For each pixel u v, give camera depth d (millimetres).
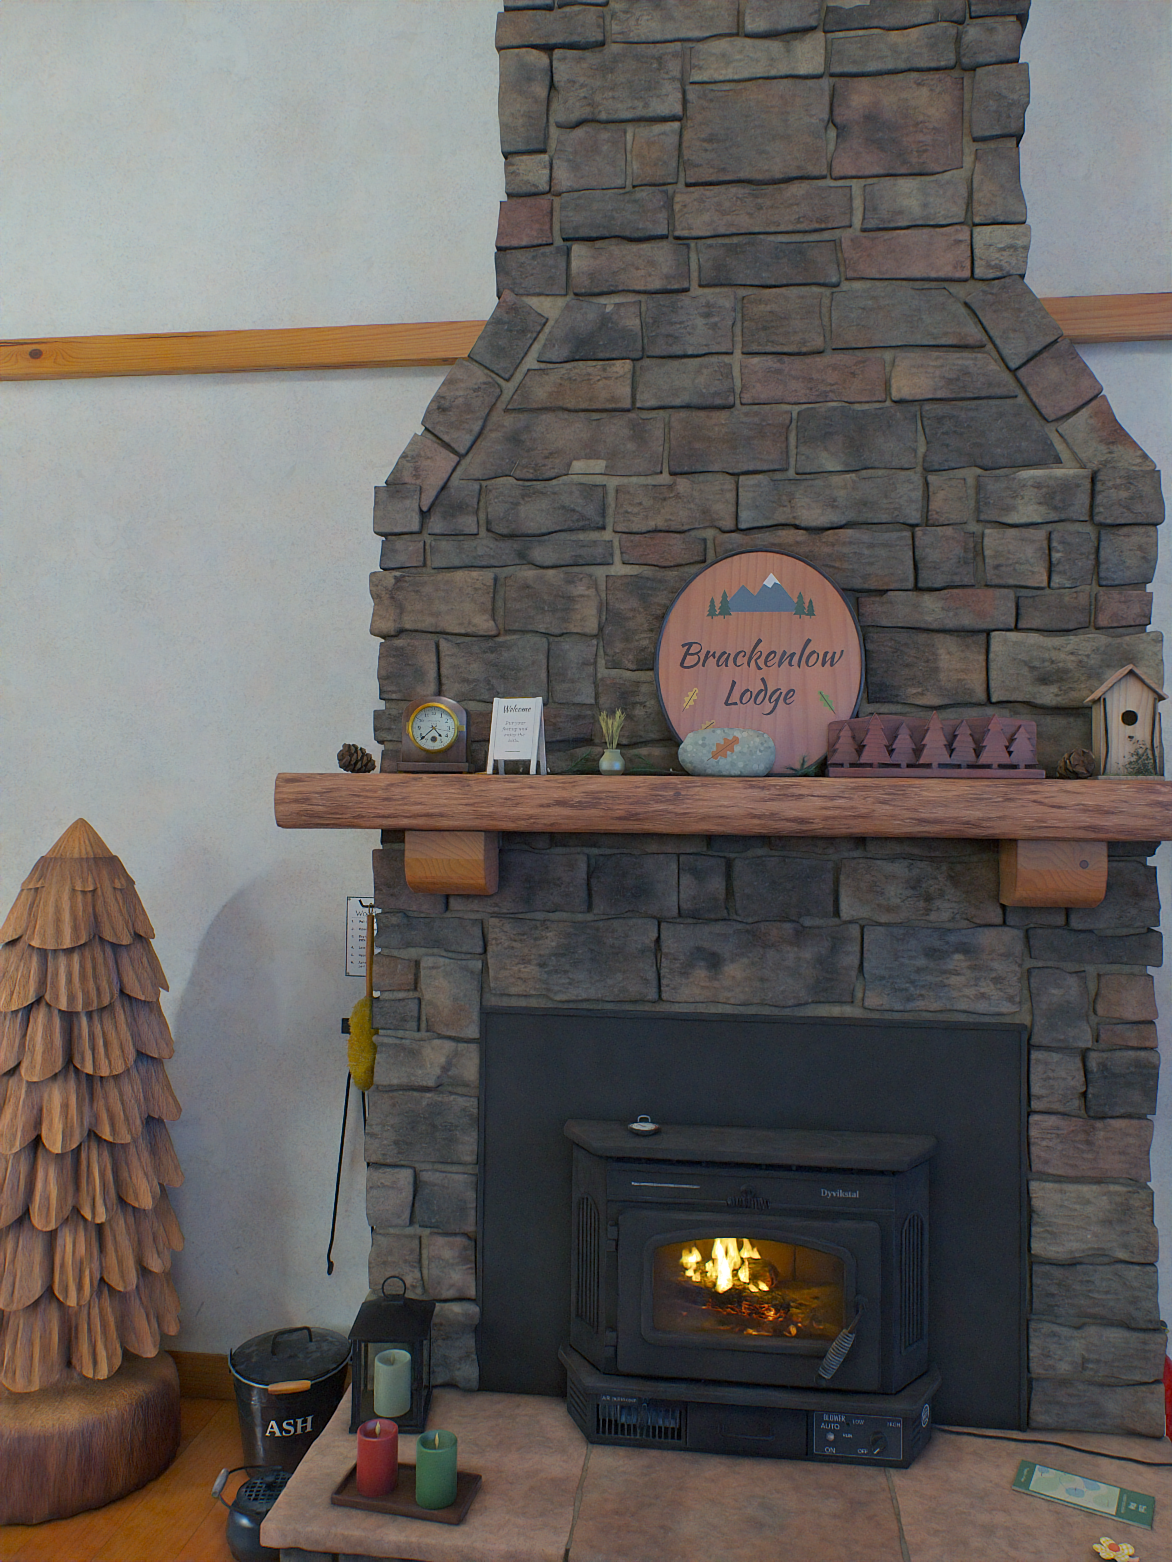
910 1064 2387
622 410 2512
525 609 2526
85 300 3084
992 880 2382
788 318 2479
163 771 3020
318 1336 2723
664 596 2492
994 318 2421
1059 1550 1967
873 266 2453
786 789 2232
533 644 2515
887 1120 2390
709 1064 2437
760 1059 2425
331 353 2949
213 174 3051
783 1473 2186
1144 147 2765
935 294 2438
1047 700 2369
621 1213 2276
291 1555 2029
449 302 2962
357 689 2963
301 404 3003
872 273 2454
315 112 3021
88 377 3067
